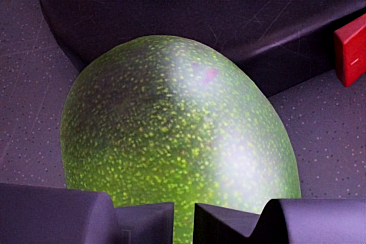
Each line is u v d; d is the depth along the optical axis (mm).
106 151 147
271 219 66
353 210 62
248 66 195
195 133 143
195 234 129
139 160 144
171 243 131
